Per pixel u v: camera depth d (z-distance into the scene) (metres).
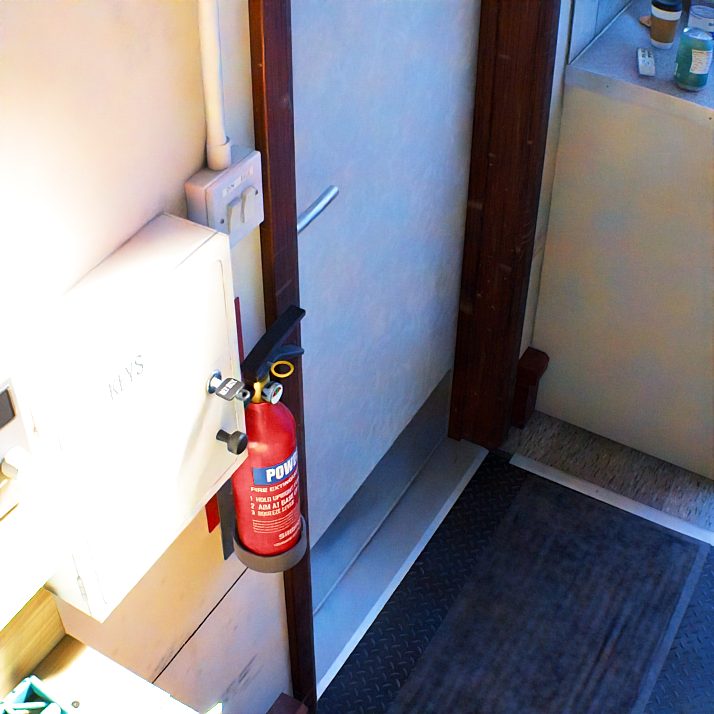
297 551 1.366
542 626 2.141
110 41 0.868
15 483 0.737
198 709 1.528
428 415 2.355
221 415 1.114
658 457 2.491
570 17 1.948
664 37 2.062
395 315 1.976
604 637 2.117
